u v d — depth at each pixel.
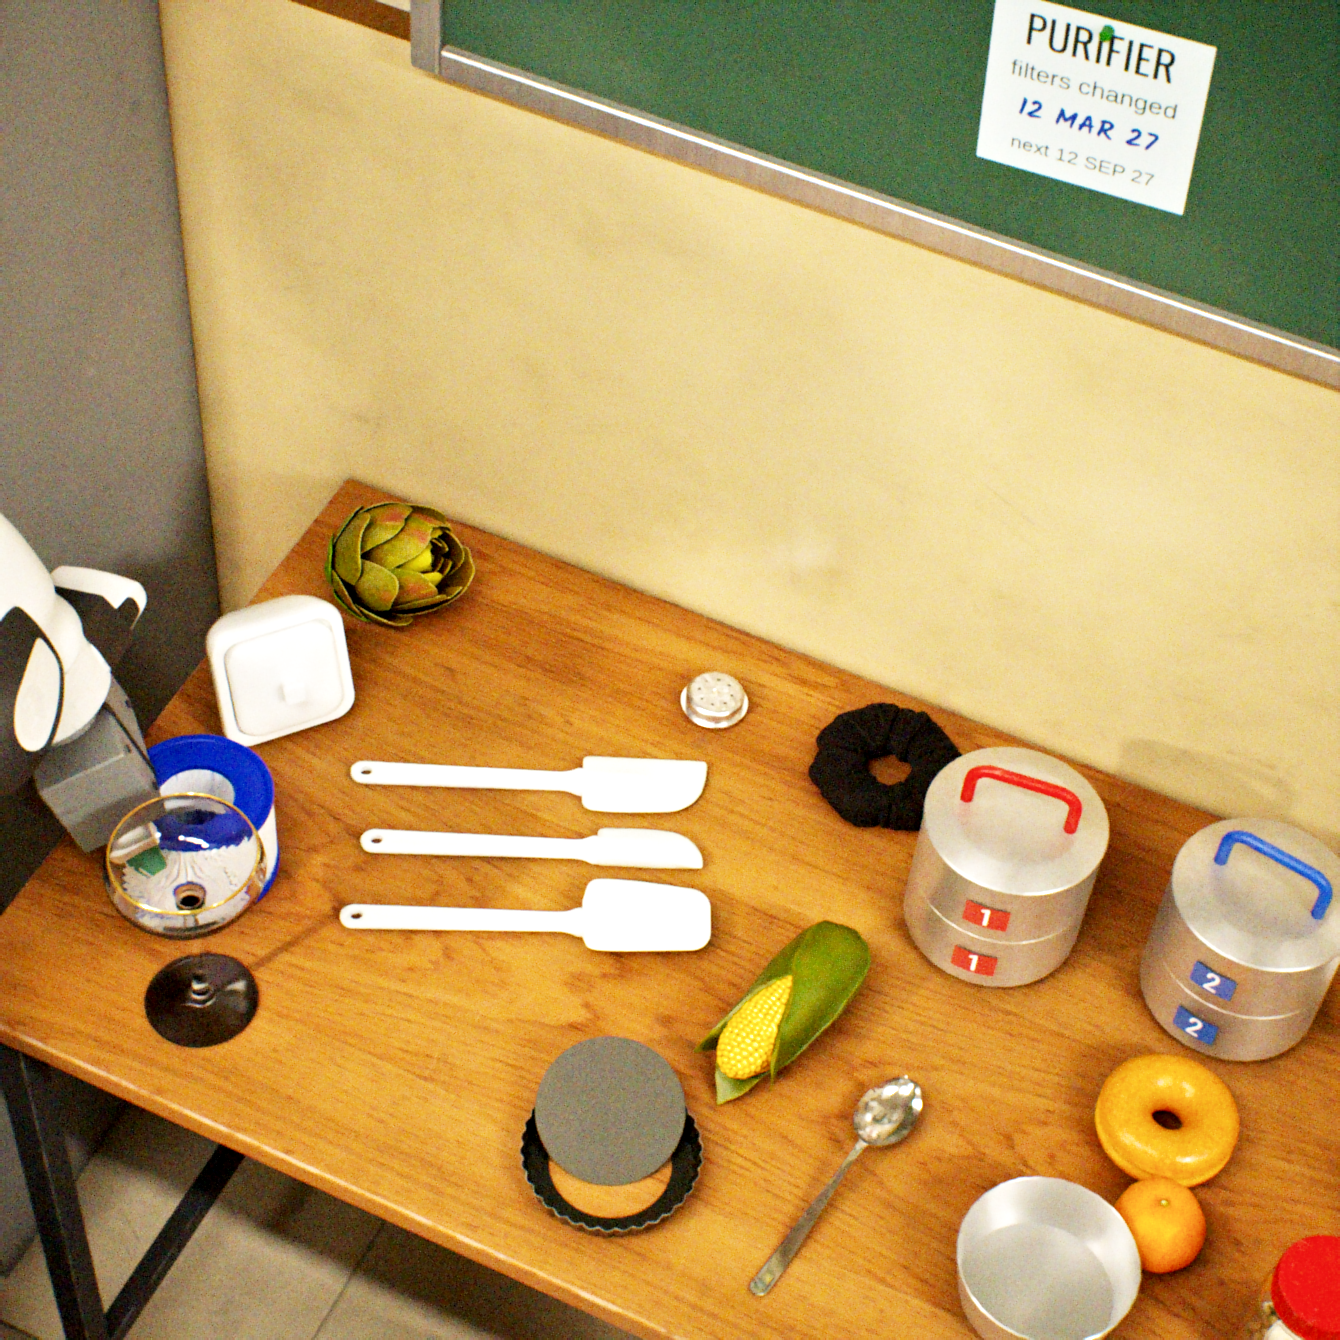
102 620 1.668
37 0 1.707
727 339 1.841
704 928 1.849
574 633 2.037
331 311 2.002
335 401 2.075
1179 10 1.484
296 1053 1.781
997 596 1.904
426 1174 1.728
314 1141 1.738
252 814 1.809
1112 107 1.546
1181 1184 1.738
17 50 1.707
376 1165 1.730
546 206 1.827
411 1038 1.794
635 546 2.040
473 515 2.100
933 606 1.940
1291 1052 1.830
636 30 1.663
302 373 2.069
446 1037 1.796
